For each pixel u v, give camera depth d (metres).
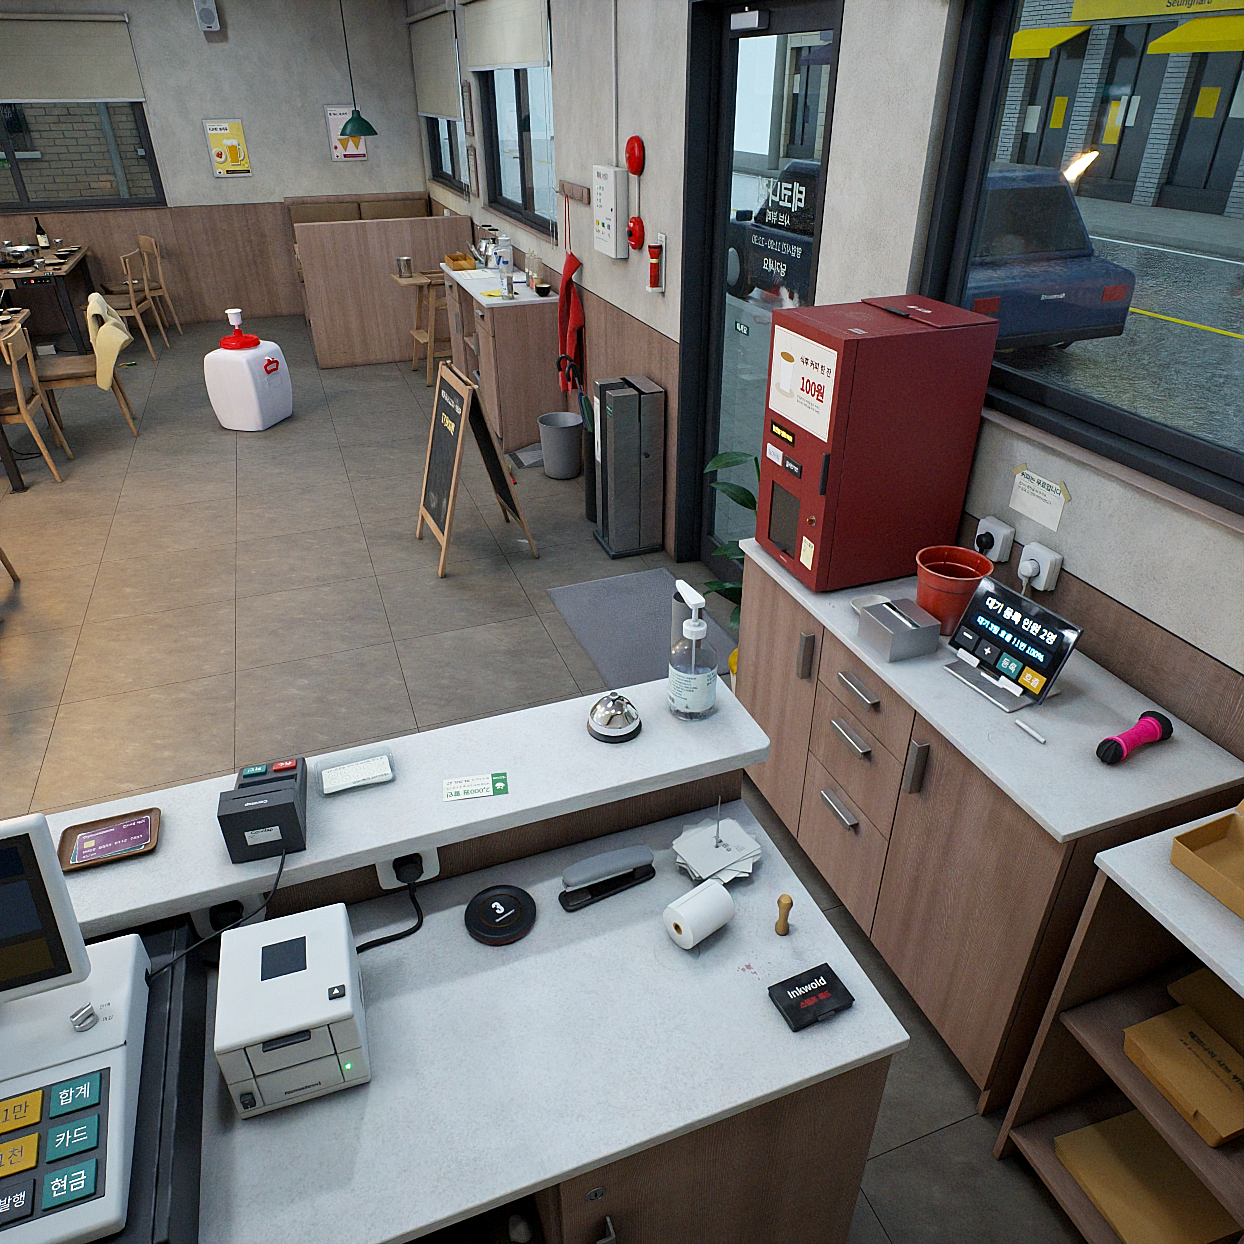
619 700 1.350
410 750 1.328
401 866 1.211
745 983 1.166
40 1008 0.944
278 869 1.128
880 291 2.390
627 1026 1.114
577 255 4.709
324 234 6.597
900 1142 1.891
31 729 3.121
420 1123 1.011
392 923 1.253
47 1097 0.871
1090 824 1.509
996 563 2.165
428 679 3.370
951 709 1.787
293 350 7.547
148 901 1.085
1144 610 1.791
